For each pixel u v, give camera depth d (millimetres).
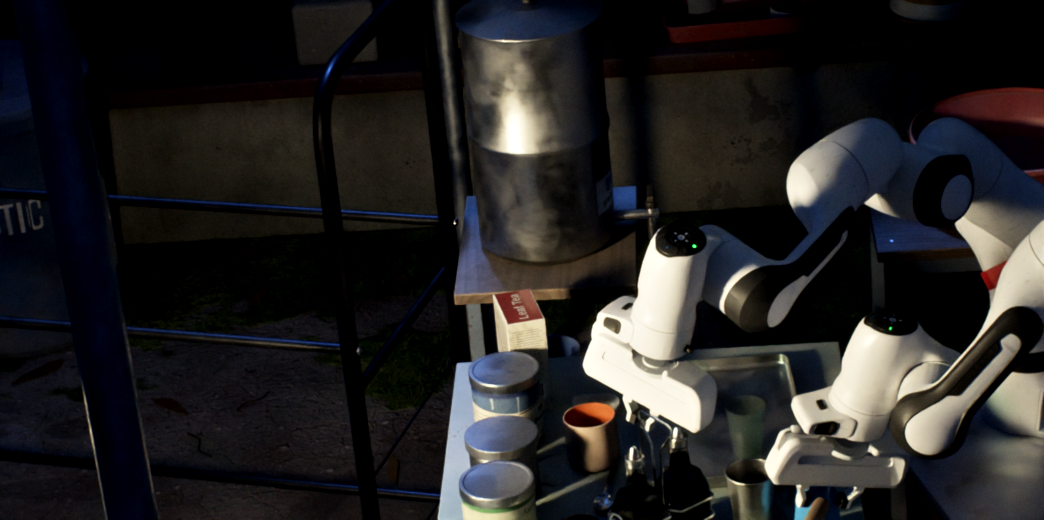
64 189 2021
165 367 6017
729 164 6446
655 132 6414
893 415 3519
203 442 5699
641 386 3725
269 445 5664
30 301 6032
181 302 6302
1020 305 3436
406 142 6448
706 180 6467
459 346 4828
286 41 6593
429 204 6520
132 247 6594
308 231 6564
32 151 5876
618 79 6356
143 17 6826
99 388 2098
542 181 4349
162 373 5992
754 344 5884
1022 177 4040
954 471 4164
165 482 5562
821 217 3712
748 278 3612
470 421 4168
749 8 6523
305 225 6557
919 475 4162
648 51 6340
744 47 6313
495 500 3746
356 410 4363
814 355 4266
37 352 6100
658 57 6310
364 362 5960
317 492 5475
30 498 5549
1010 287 3451
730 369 4241
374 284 6302
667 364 3716
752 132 6406
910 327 3558
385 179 6494
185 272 6441
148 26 6765
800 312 5999
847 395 3604
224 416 5793
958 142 3929
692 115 6391
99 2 6952
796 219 6416
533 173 4343
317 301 6248
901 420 3505
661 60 6309
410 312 4585
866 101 6360
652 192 4491
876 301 5353
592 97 4335
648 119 6400
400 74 6350
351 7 6350
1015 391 4228
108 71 6512
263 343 4366
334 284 4264
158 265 6491
